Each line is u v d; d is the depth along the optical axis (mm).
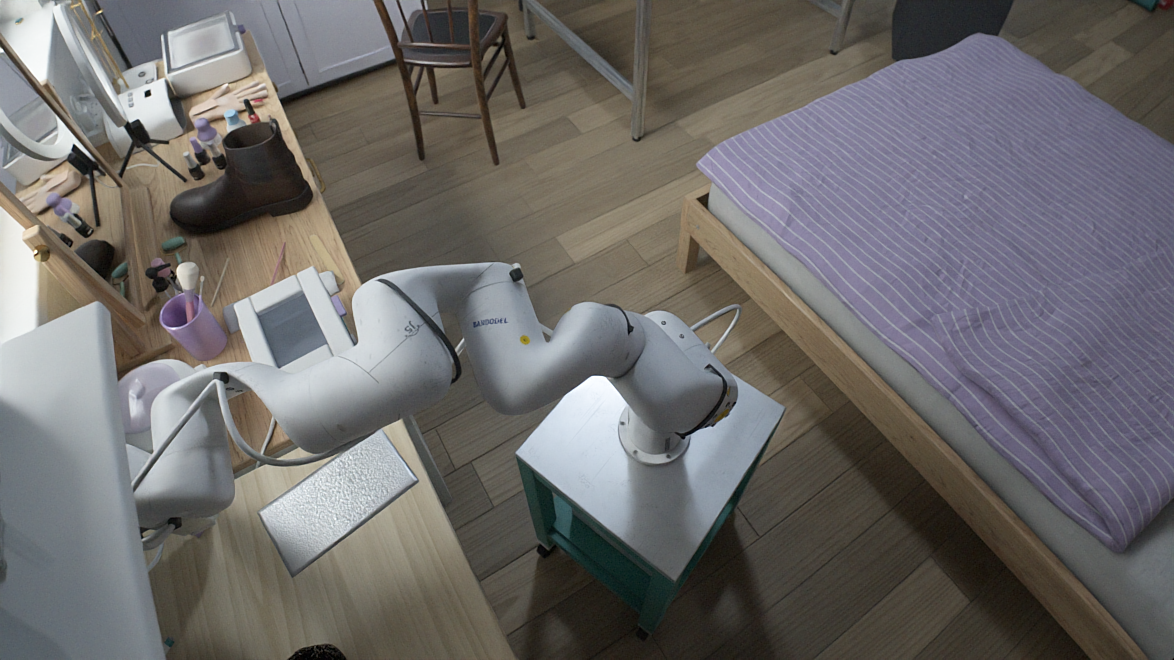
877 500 1568
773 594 1430
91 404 441
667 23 3143
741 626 1386
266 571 772
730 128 2581
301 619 734
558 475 1054
